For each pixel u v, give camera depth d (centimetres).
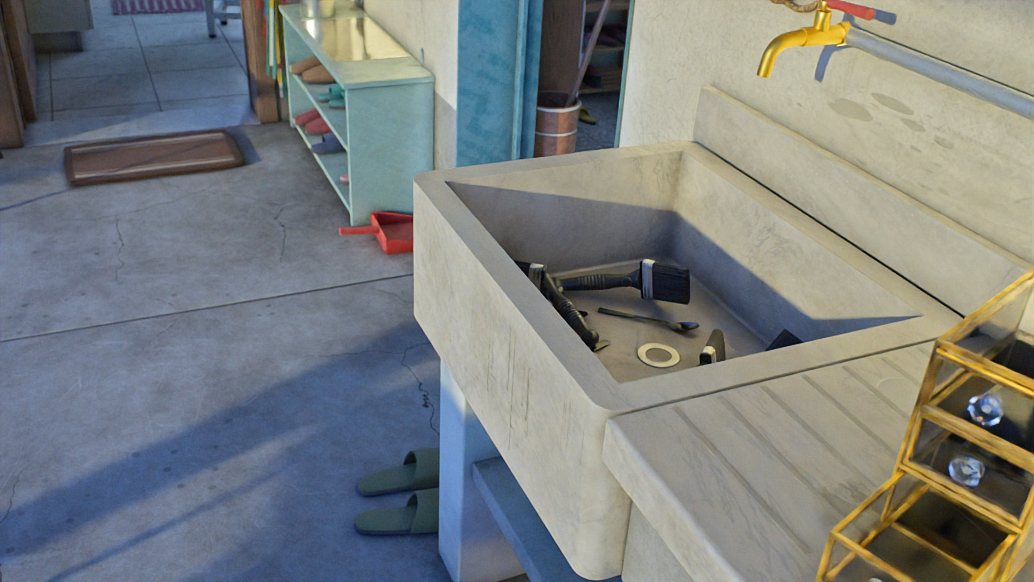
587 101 442.6
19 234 305.6
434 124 314.5
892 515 88.1
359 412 234.6
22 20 411.6
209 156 362.6
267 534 198.0
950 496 90.8
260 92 392.3
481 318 132.0
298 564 191.4
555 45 318.1
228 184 345.7
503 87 293.0
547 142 313.4
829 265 137.1
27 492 205.4
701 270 168.2
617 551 113.2
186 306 273.0
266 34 377.3
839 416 102.7
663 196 170.9
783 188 151.0
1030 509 78.5
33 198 328.5
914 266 128.4
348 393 241.0
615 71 459.8
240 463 216.5
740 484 92.5
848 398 105.6
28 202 325.6
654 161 166.3
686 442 97.7
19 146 365.5
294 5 373.0
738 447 97.4
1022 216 114.6
